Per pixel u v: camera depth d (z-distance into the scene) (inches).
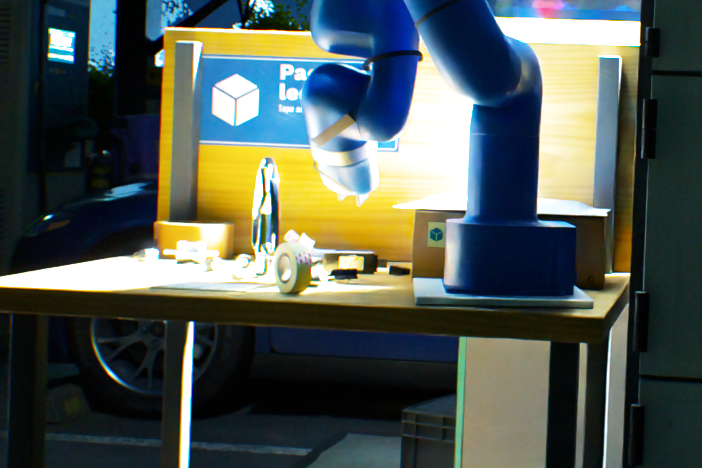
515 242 57.57
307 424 197.98
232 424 195.91
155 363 199.73
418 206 64.71
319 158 62.05
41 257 200.62
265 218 63.88
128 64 427.11
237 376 198.39
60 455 173.28
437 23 54.85
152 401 196.15
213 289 57.80
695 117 50.41
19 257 204.60
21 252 204.48
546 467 56.71
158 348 198.12
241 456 176.69
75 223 198.76
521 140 58.52
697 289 50.49
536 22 87.00
